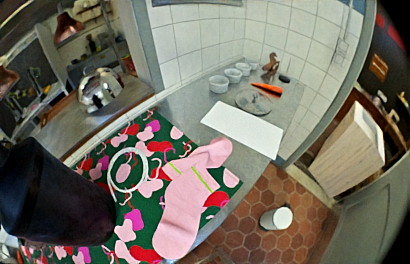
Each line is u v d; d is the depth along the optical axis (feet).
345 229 1.154
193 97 1.842
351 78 0.992
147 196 1.051
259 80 2.051
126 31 1.297
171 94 1.940
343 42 0.763
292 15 1.274
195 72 2.108
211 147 1.220
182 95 1.896
